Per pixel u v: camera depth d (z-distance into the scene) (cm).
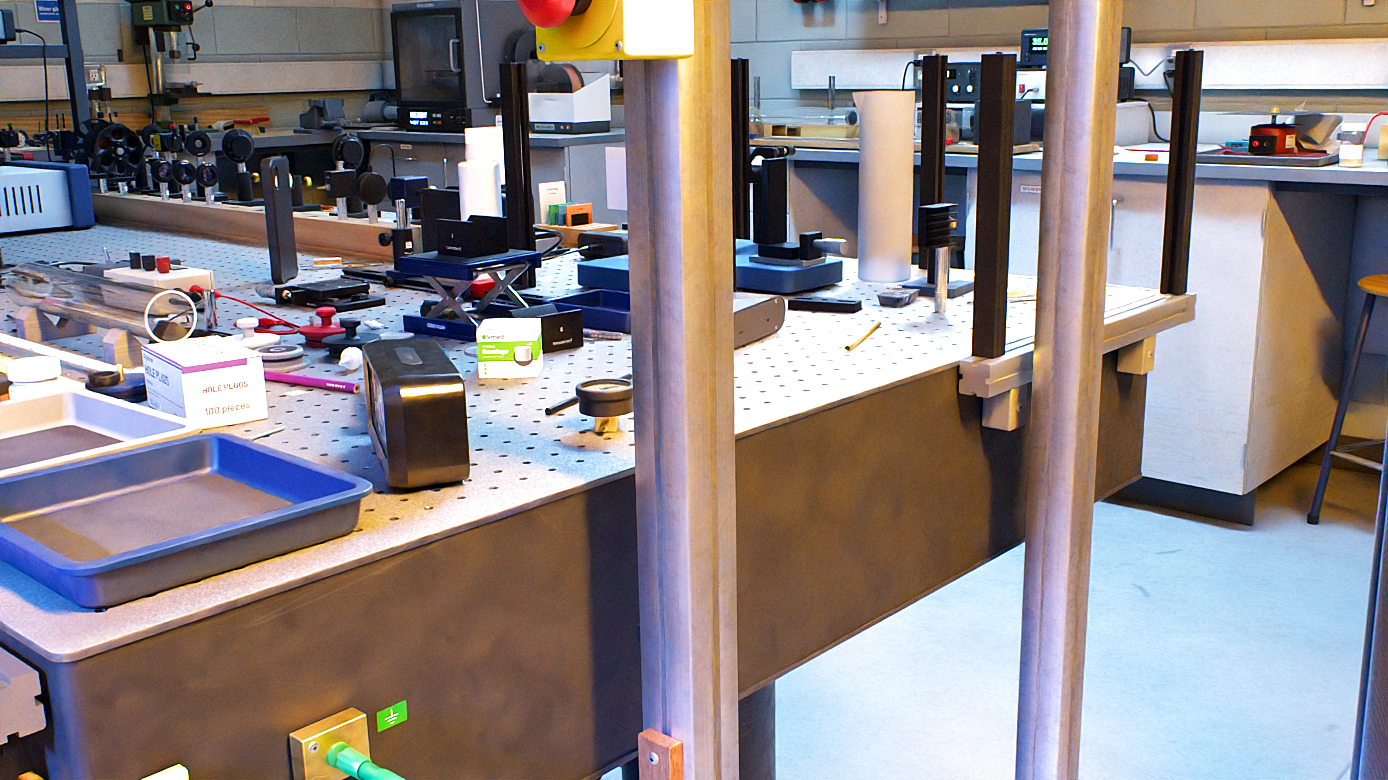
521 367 113.5
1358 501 353.1
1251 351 319.6
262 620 69.1
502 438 95.4
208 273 147.3
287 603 70.1
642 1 67.9
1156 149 367.7
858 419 107.5
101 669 63.0
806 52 470.2
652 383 78.6
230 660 68.1
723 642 83.1
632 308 78.5
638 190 76.3
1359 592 294.0
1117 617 283.3
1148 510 349.2
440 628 78.1
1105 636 274.2
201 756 67.6
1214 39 381.2
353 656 73.8
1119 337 134.4
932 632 277.6
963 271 165.6
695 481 78.8
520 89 153.6
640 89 74.7
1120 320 134.1
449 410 82.3
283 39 599.2
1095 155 111.1
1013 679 256.0
